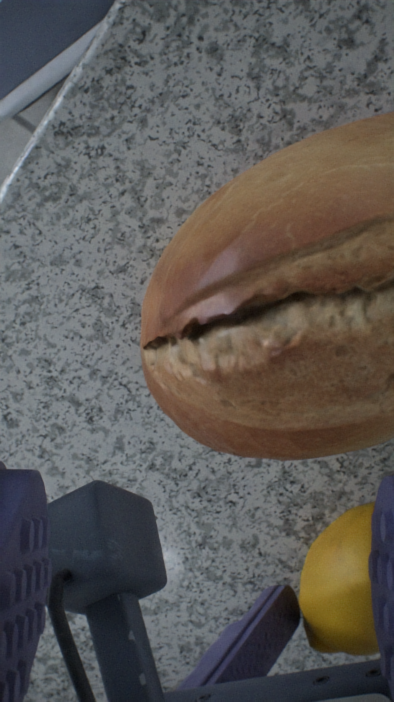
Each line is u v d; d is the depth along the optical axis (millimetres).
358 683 265
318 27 335
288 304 295
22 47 987
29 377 390
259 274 291
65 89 350
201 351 311
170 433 394
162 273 322
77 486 407
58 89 1219
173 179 357
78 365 387
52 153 357
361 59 337
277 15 334
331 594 367
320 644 388
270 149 351
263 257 290
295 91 343
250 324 299
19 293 378
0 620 74
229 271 294
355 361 291
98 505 231
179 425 341
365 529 365
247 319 301
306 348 291
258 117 347
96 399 392
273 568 413
